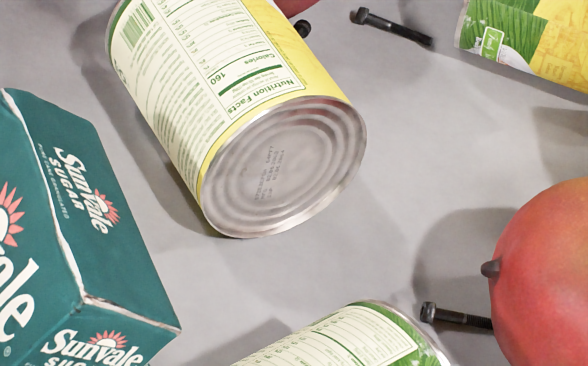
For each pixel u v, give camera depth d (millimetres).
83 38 718
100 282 404
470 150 702
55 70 699
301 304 618
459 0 786
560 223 559
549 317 547
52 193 421
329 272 633
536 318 551
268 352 512
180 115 612
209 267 625
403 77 733
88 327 405
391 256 645
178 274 620
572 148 714
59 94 687
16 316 411
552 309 546
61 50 710
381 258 643
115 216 440
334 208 661
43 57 704
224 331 601
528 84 744
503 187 687
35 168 427
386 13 768
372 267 639
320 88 603
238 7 630
